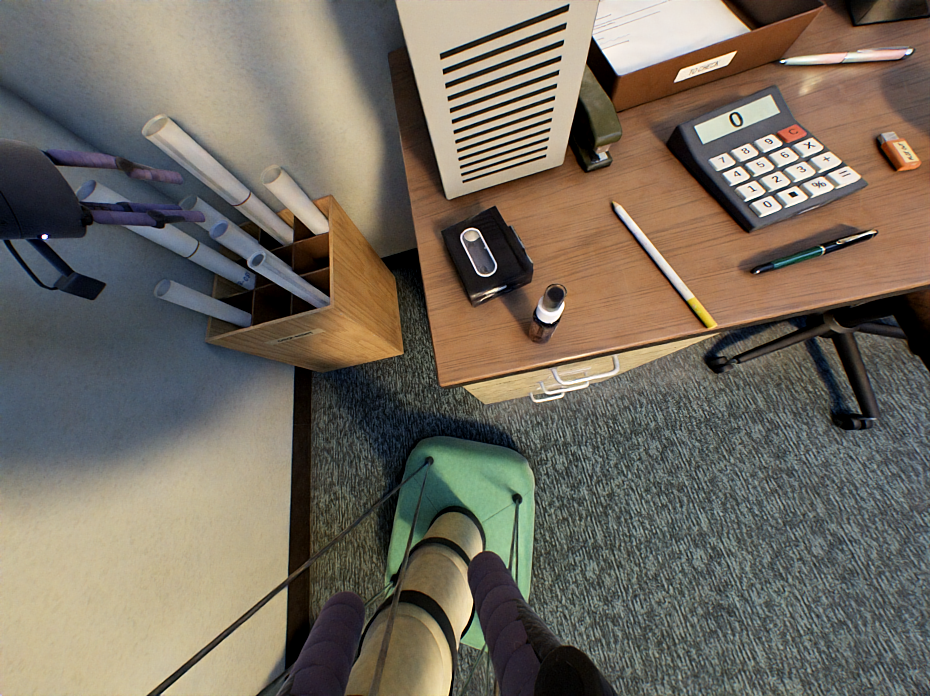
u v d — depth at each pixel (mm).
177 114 609
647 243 308
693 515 797
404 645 326
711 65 345
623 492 848
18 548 430
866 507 730
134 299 647
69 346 530
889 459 750
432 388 1077
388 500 981
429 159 432
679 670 708
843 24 354
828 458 776
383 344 993
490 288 306
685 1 415
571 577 810
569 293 317
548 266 333
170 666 567
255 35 518
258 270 574
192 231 825
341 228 825
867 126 306
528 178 380
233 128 652
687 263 300
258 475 856
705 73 354
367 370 1159
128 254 656
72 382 524
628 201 338
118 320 610
